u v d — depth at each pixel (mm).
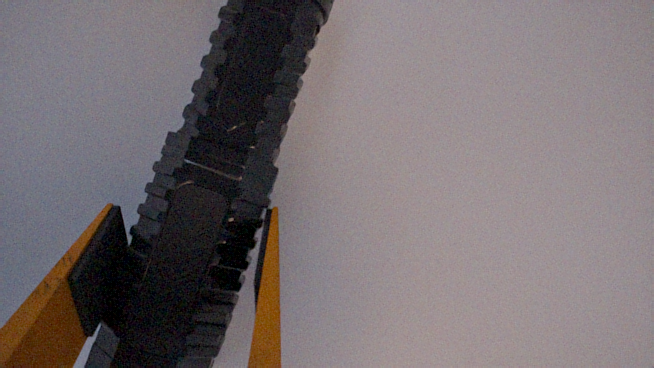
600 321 179
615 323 180
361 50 176
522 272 177
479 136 179
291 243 170
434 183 176
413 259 174
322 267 171
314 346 169
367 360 170
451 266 175
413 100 177
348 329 170
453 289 175
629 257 182
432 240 175
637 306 181
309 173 172
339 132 174
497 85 181
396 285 173
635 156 184
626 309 180
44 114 165
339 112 174
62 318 119
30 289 161
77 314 127
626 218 182
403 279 173
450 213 176
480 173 178
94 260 131
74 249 128
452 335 174
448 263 175
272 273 123
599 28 186
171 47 170
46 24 166
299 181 172
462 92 179
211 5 172
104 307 138
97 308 134
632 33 187
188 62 170
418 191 175
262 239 136
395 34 178
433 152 177
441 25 180
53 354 115
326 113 174
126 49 168
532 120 181
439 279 174
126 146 167
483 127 179
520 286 177
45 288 116
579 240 180
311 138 173
